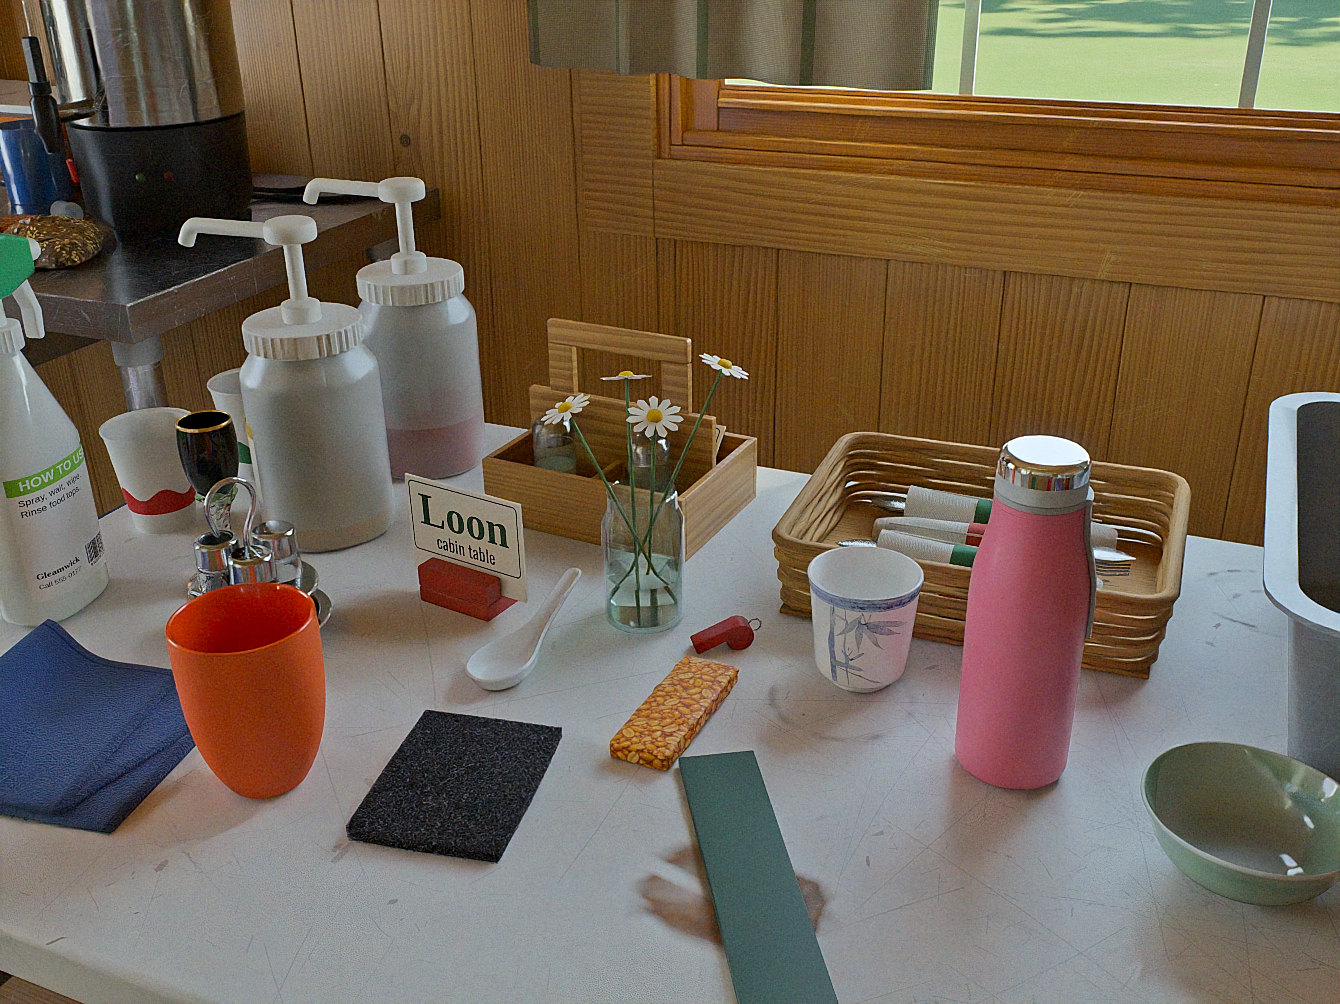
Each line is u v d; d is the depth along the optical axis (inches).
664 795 33.16
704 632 39.25
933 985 27.41
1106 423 59.79
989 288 59.49
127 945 28.79
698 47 56.55
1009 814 32.29
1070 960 27.97
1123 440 59.78
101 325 51.28
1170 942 28.39
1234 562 43.70
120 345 53.07
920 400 62.96
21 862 31.27
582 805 32.86
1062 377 59.76
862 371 63.57
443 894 30.07
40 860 31.32
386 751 35.01
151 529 46.73
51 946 28.89
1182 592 41.96
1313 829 30.14
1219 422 57.75
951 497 44.88
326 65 68.88
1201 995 27.05
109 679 37.45
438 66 66.26
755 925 28.68
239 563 37.71
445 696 37.30
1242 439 57.64
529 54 64.00
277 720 31.67
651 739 34.34
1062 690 31.83
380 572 43.98
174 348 81.36
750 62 56.77
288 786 33.21
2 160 65.22
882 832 31.77
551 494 45.57
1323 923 28.83
